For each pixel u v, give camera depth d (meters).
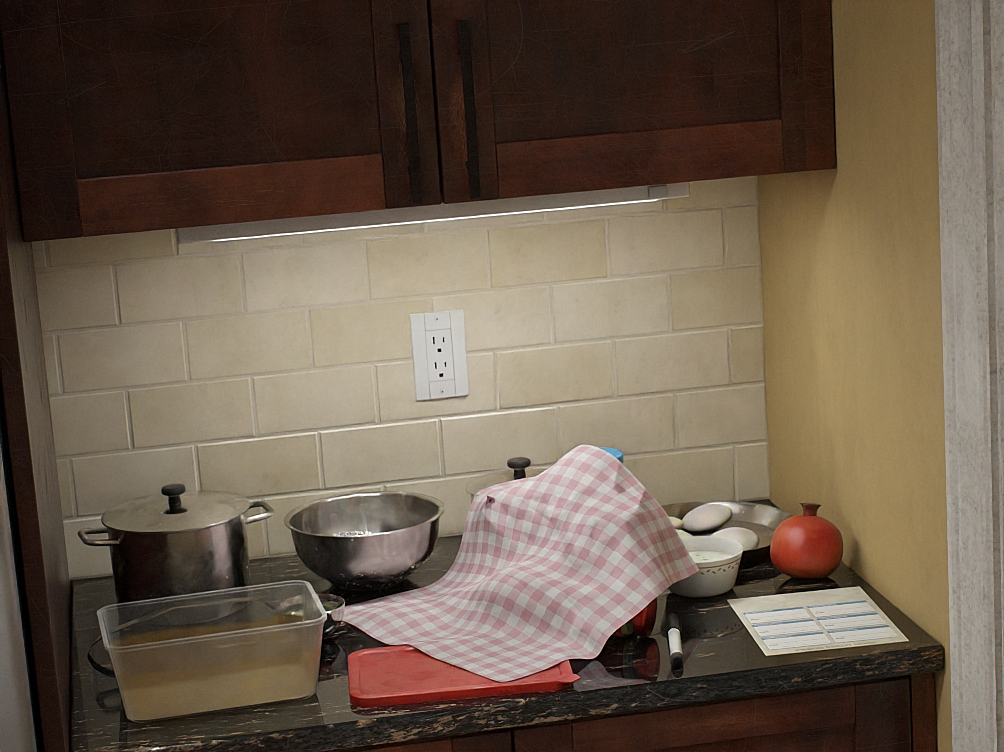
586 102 2.556
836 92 2.598
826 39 2.586
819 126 2.606
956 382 2.274
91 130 2.458
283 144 2.501
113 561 2.694
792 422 2.904
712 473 3.015
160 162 2.479
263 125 2.492
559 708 2.361
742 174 2.600
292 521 2.787
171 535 2.638
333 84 2.498
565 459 2.662
